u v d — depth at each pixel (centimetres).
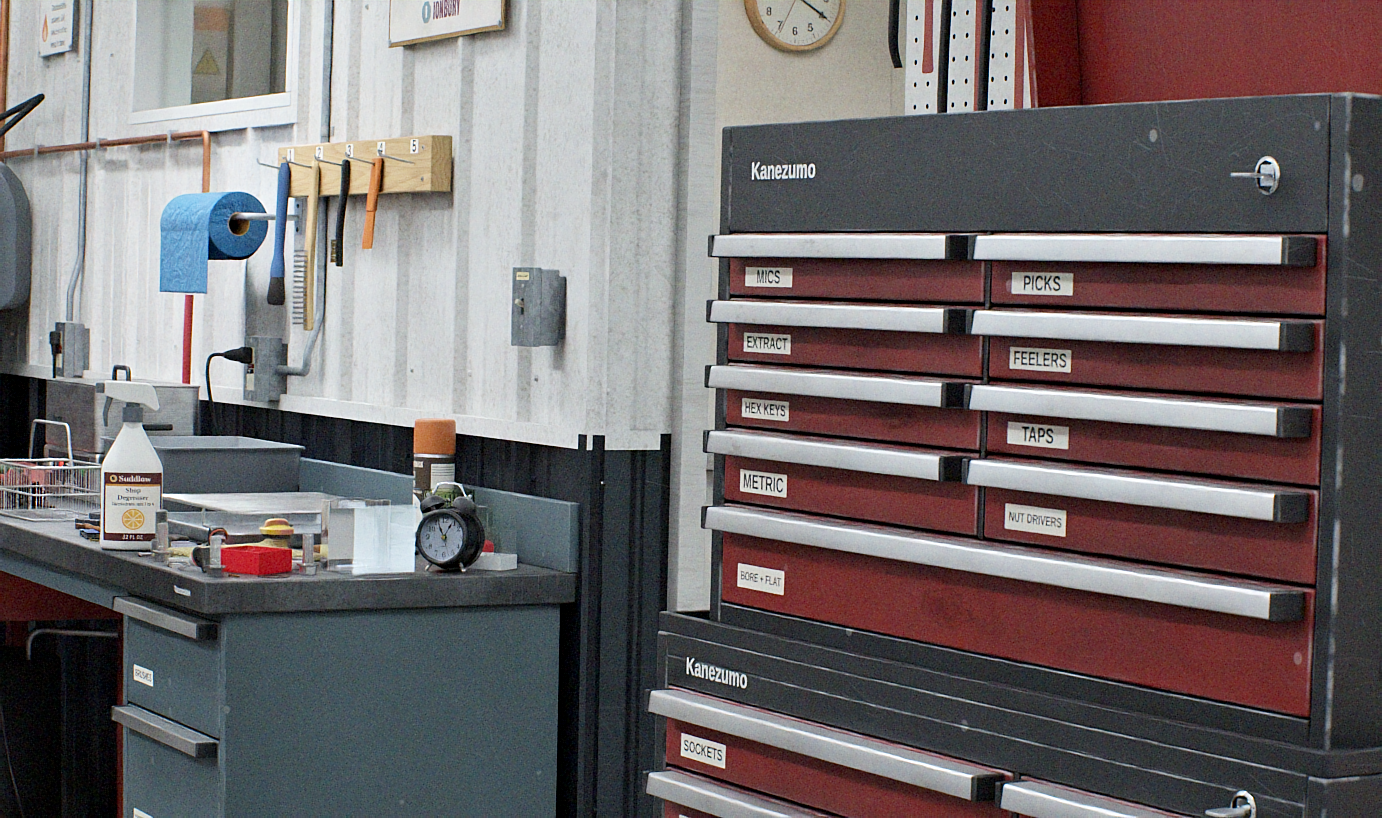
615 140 438.1
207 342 577.2
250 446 531.9
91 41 645.6
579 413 439.6
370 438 511.1
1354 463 217.0
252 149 555.9
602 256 437.4
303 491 527.0
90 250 643.6
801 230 281.3
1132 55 306.0
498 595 433.6
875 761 258.5
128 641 450.7
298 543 465.5
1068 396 240.6
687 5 443.3
